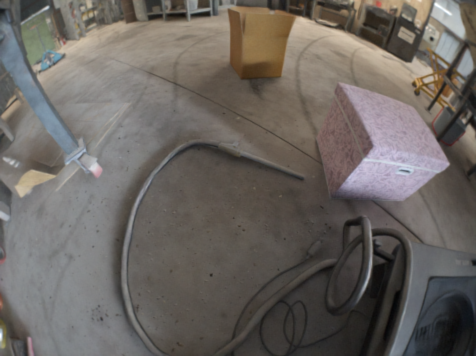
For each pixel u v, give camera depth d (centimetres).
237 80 113.7
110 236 56.8
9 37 13.4
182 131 85.7
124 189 67.8
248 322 42.1
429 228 56.2
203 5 269.1
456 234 51.4
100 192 66.6
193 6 245.9
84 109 101.0
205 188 68.8
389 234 38.5
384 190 58.9
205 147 80.0
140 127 88.1
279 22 82.4
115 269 50.4
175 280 50.5
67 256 50.0
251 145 80.9
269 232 59.9
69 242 53.3
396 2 181.8
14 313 26.7
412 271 30.2
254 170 73.6
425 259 31.2
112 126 89.7
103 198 65.1
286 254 55.6
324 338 38.6
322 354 36.0
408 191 58.0
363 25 270.6
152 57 147.1
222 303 47.2
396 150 39.9
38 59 306.6
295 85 113.0
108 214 61.5
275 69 112.6
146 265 52.4
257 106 97.2
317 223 61.3
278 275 51.3
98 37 294.3
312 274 49.6
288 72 124.4
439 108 137.0
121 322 40.5
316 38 204.2
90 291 44.5
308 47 170.3
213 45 158.8
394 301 28.9
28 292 36.3
